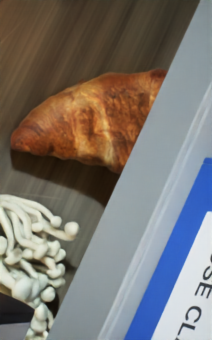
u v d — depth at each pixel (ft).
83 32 2.077
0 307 0.377
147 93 1.967
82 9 2.068
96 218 2.166
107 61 2.138
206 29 1.255
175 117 1.206
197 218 1.146
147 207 1.154
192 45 1.259
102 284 1.140
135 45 2.196
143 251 1.139
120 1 2.147
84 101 1.923
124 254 1.140
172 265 1.133
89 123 1.926
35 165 2.021
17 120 1.973
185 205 1.173
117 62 2.161
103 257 1.164
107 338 1.109
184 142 1.169
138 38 2.201
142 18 2.203
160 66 2.264
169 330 1.079
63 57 2.044
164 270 1.138
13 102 1.960
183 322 1.070
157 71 2.005
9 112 1.956
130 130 1.953
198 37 1.259
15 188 1.989
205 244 1.112
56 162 2.062
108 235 1.179
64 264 2.111
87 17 2.081
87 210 2.144
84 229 2.143
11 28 1.936
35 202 1.943
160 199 1.148
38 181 2.031
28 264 1.908
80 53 2.078
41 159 2.031
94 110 1.931
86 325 1.123
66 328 1.145
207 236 1.116
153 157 1.196
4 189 1.968
